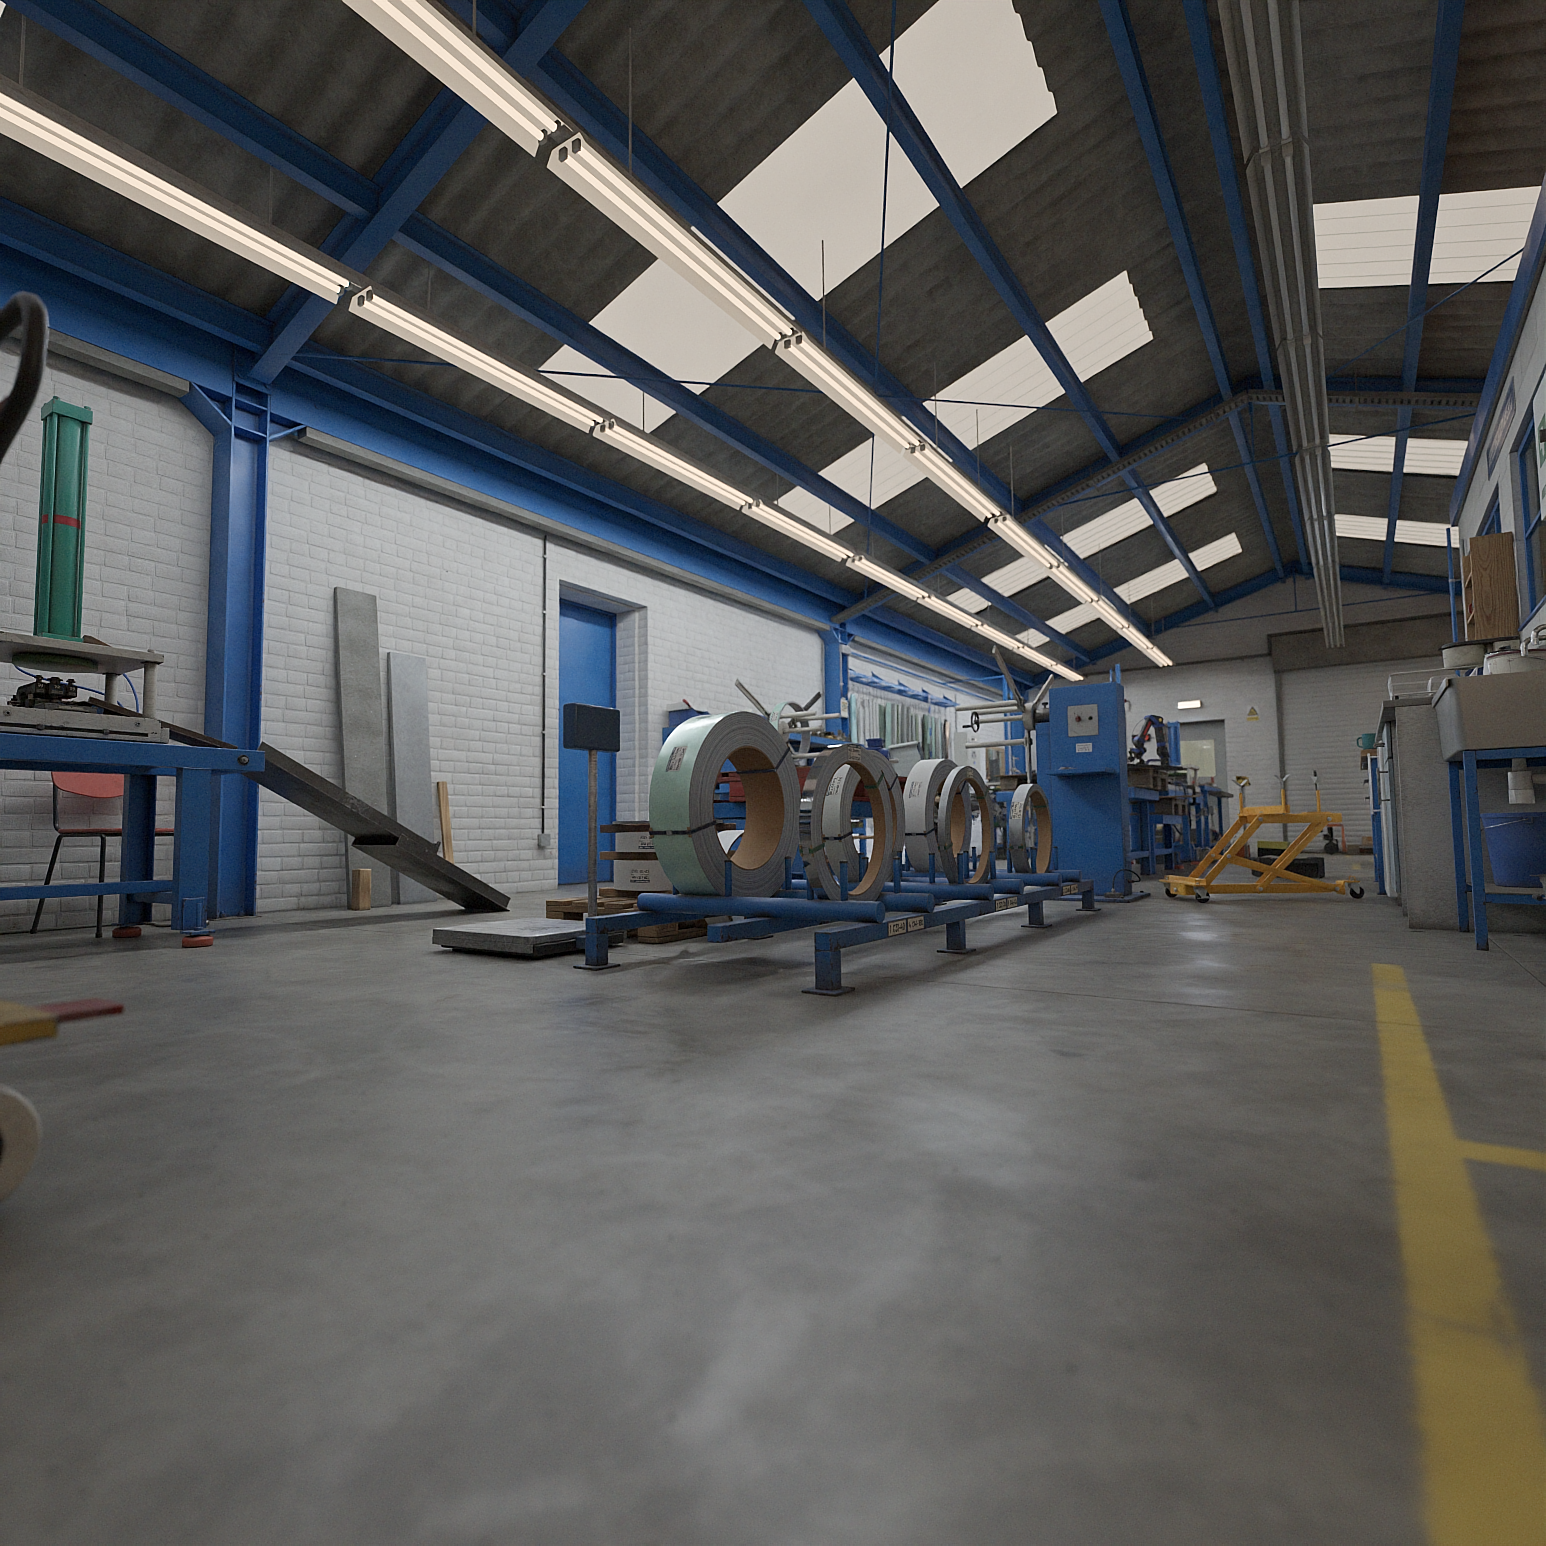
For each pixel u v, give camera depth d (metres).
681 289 5.232
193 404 4.521
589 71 3.831
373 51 3.523
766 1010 1.962
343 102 3.664
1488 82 4.264
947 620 11.509
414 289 4.620
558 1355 0.668
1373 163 4.977
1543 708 2.697
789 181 4.737
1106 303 6.439
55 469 3.239
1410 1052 1.526
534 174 4.228
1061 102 4.622
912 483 8.126
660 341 5.581
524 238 4.535
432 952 3.033
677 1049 1.616
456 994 2.213
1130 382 7.395
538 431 5.966
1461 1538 0.485
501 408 5.661
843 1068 1.471
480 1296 0.755
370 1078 1.447
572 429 6.041
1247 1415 0.589
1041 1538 0.489
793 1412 0.598
